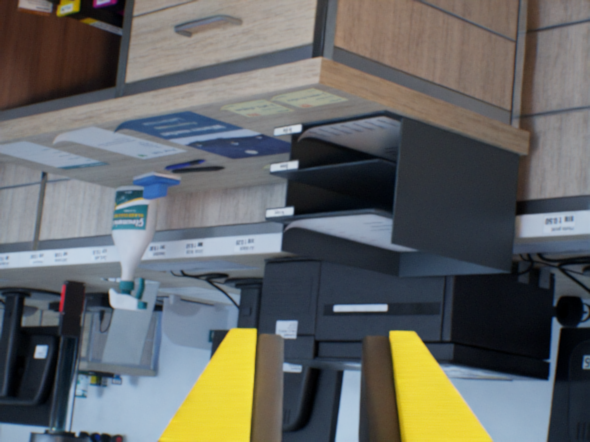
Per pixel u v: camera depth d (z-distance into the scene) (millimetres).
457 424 86
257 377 94
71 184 3463
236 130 2409
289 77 2104
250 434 88
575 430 2641
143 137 2537
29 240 3557
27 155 2803
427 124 2236
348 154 2475
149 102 2356
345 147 2444
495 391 6790
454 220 2264
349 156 2477
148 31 2422
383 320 2618
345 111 2207
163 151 2641
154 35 2407
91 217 3372
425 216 2219
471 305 2538
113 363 8509
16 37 2905
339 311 2706
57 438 3725
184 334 8621
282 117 2286
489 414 6791
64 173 2964
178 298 3849
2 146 2738
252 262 3027
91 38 3034
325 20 2089
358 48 2136
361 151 2464
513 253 2565
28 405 3997
